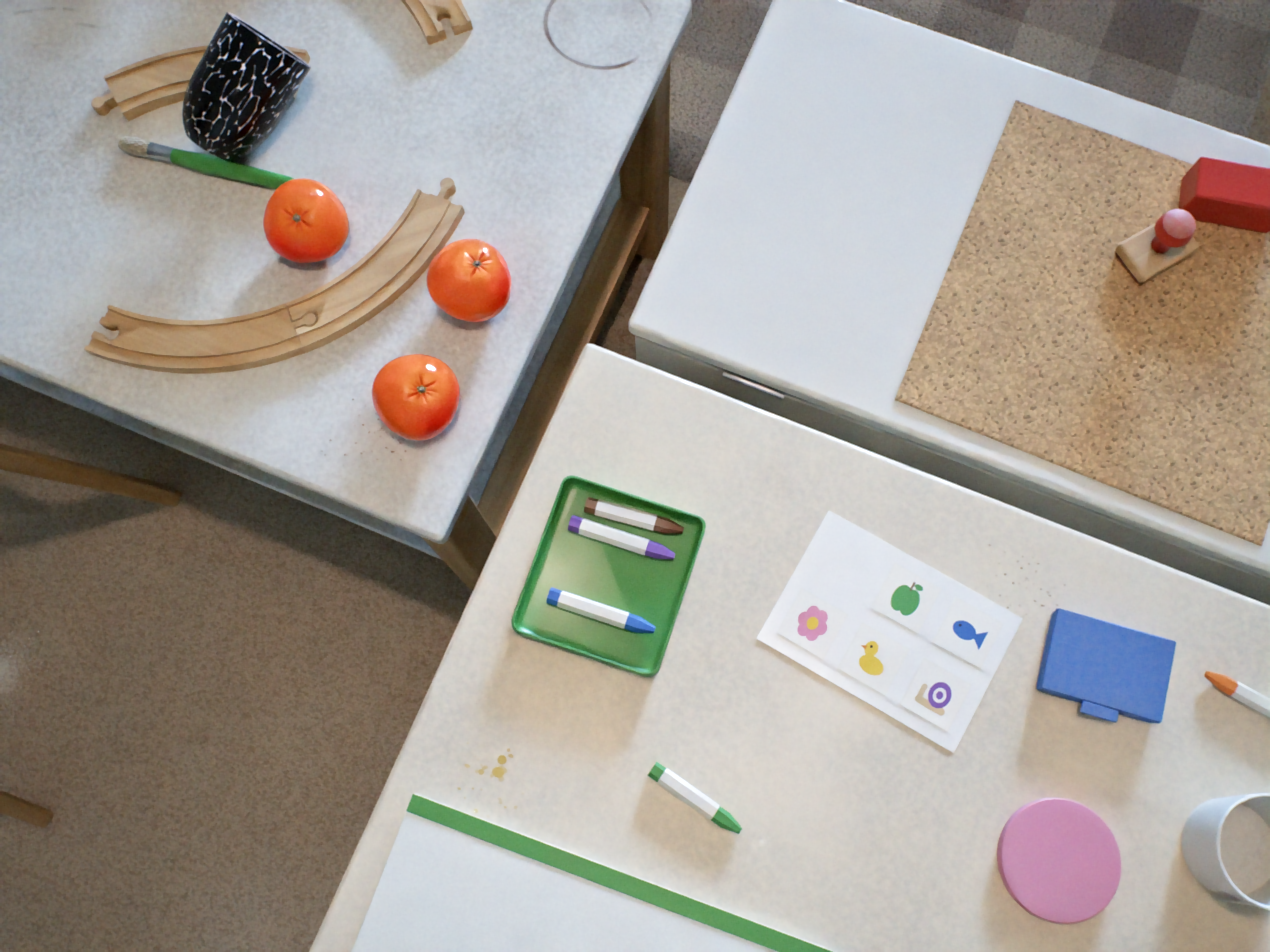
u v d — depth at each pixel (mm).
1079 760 783
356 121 981
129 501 1336
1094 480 862
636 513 816
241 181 969
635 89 985
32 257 954
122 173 972
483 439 909
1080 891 754
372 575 1310
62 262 952
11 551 1323
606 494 830
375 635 1293
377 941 755
